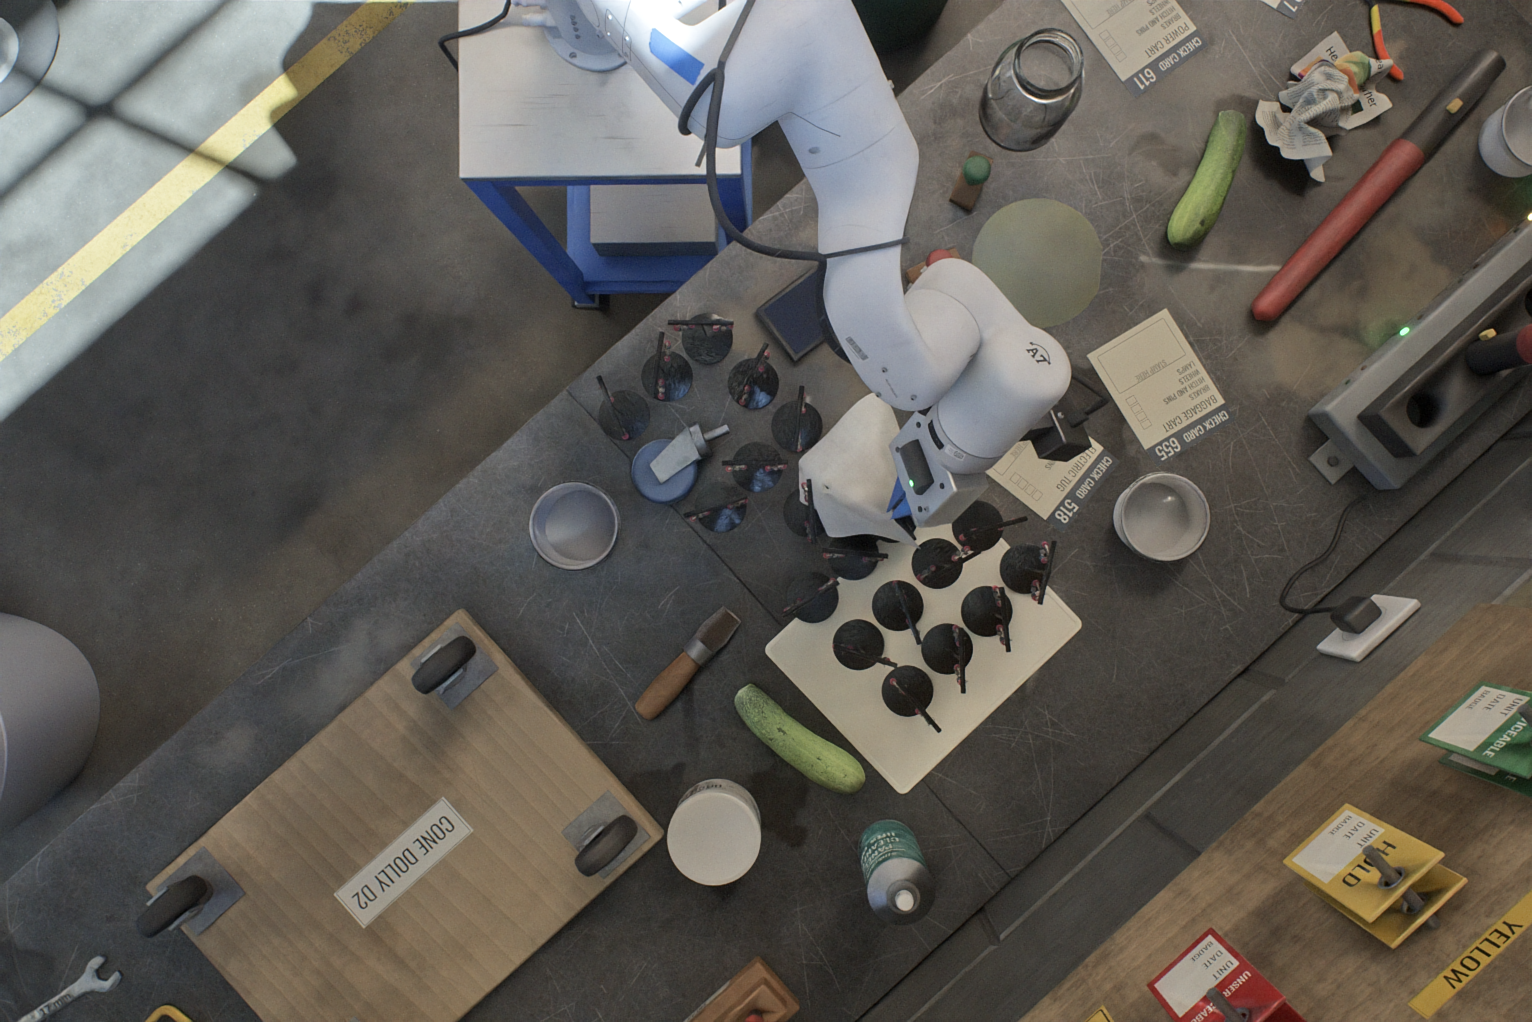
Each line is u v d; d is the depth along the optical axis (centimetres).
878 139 88.7
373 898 134.7
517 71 139.7
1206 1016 78.1
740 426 139.0
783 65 84.0
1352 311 139.5
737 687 138.0
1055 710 137.8
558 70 139.7
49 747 202.8
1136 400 139.0
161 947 136.9
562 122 139.4
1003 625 126.4
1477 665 97.6
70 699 213.0
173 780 137.6
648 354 139.3
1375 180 136.3
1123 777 137.6
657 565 138.5
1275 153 140.1
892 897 120.0
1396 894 74.2
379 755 135.3
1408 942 76.2
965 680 126.2
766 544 138.5
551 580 138.4
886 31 220.0
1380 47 139.7
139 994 136.8
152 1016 135.5
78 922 137.1
